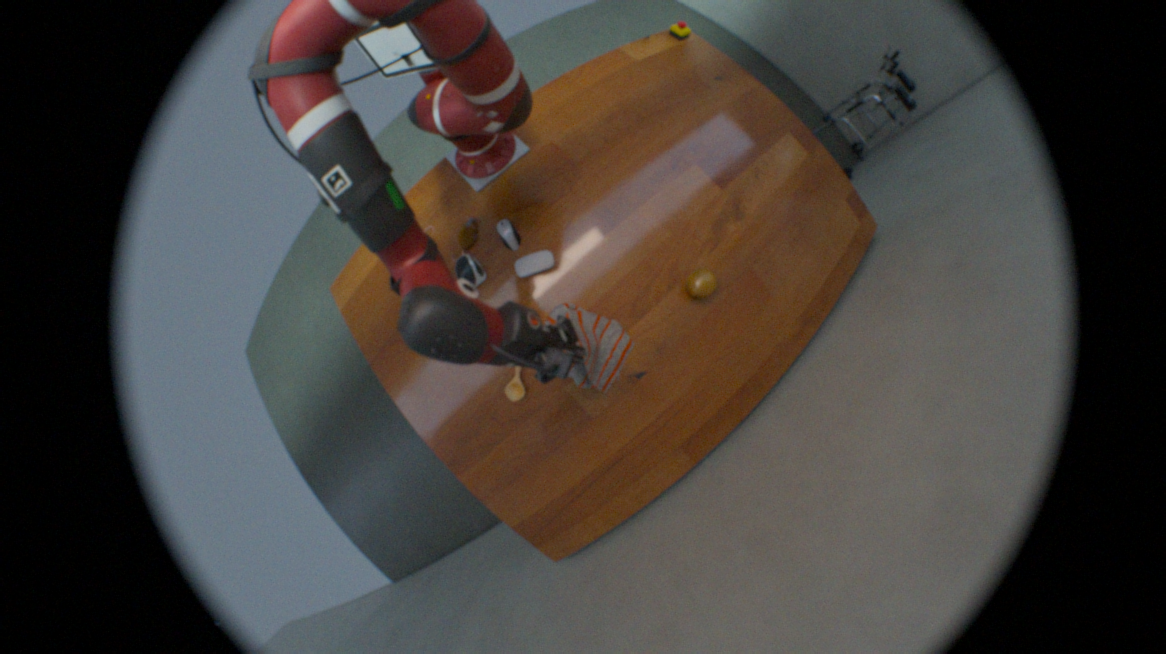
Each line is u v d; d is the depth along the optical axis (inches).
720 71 32.38
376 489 61.18
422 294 11.47
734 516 21.04
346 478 60.99
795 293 31.25
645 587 19.73
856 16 25.01
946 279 14.67
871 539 8.67
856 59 38.65
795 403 27.21
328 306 62.83
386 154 64.60
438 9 5.61
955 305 12.35
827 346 29.26
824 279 31.40
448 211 30.98
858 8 21.82
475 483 29.92
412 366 30.30
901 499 8.77
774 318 31.09
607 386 29.58
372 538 60.24
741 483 24.20
